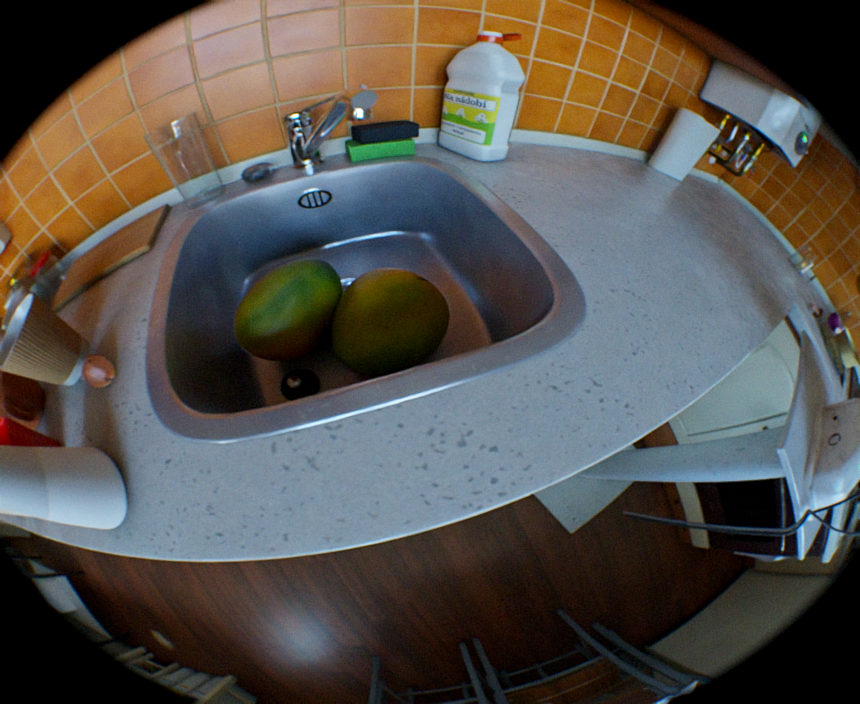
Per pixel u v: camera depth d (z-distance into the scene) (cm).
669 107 28.6
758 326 24.8
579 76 24.4
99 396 16.9
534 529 84.9
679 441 79.6
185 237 26.3
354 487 16.3
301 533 14.6
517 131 39.4
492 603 69.9
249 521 14.5
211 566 67.2
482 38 13.6
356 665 48.3
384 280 30.4
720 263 29.8
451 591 72.8
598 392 19.8
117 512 10.9
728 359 21.9
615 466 69.9
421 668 49.5
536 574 75.9
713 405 63.4
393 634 60.9
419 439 17.9
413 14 10.1
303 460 16.8
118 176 19.3
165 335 20.4
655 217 32.6
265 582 68.1
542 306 25.8
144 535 12.0
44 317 11.3
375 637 59.4
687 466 43.6
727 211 43.6
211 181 30.8
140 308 21.4
